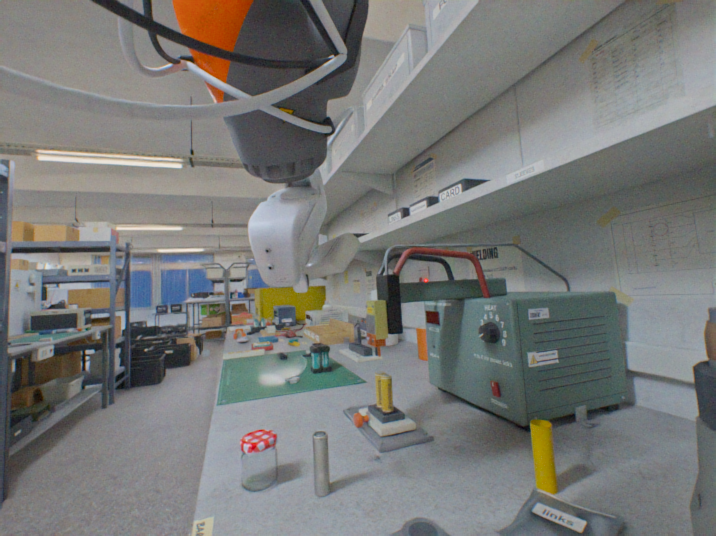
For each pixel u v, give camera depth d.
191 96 3.460
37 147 2.948
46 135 4.106
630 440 0.476
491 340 0.548
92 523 1.753
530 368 0.522
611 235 0.636
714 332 0.212
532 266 0.806
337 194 1.819
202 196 4.904
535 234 0.796
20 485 2.158
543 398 0.524
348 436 0.538
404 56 0.887
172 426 2.996
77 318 3.360
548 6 0.624
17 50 2.704
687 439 0.471
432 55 0.744
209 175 4.926
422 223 0.860
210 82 0.296
